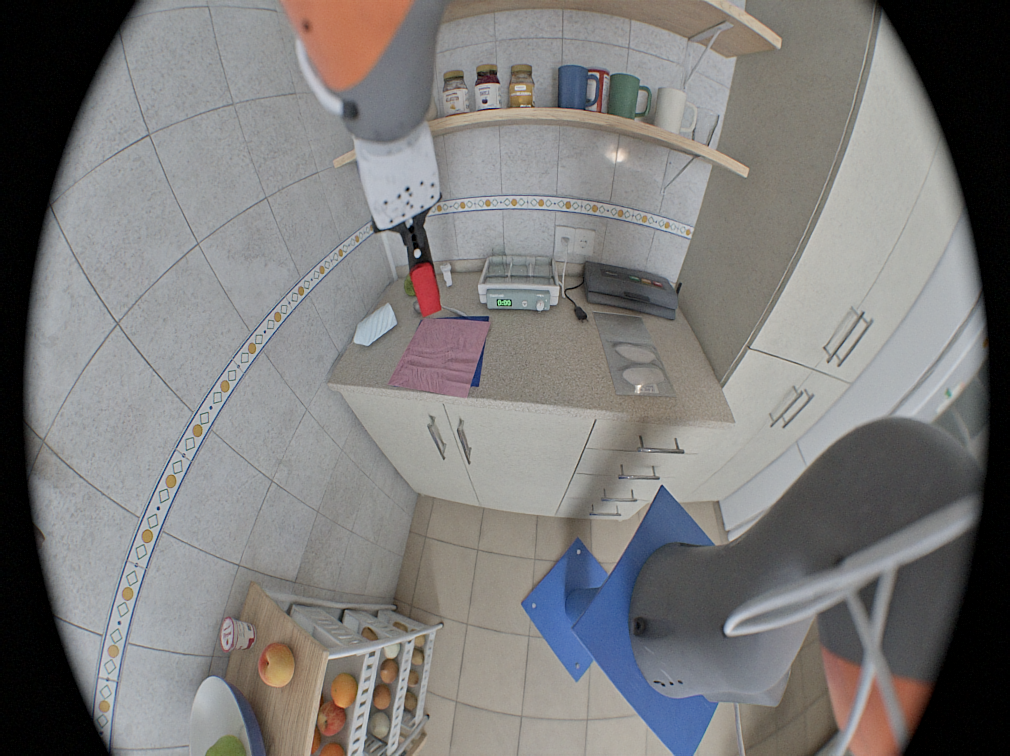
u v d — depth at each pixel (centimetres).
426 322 68.8
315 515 54.4
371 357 62.1
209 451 23.9
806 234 19.5
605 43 32.2
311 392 53.8
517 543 114.1
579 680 75.0
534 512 110.4
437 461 84.7
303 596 45.2
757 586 12.5
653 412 47.0
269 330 38.0
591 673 76.1
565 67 32.4
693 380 51.7
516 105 40.0
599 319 66.4
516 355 58.6
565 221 70.0
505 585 102.6
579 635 29.8
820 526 7.4
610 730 59.8
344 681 34.5
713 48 21.9
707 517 107.4
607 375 53.7
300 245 43.1
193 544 17.9
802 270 23.0
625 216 64.0
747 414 54.2
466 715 68.5
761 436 60.0
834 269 18.4
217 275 22.9
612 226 67.5
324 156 42.6
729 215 41.1
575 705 68.8
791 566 9.7
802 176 16.8
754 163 28.1
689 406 47.2
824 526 7.0
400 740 54.6
